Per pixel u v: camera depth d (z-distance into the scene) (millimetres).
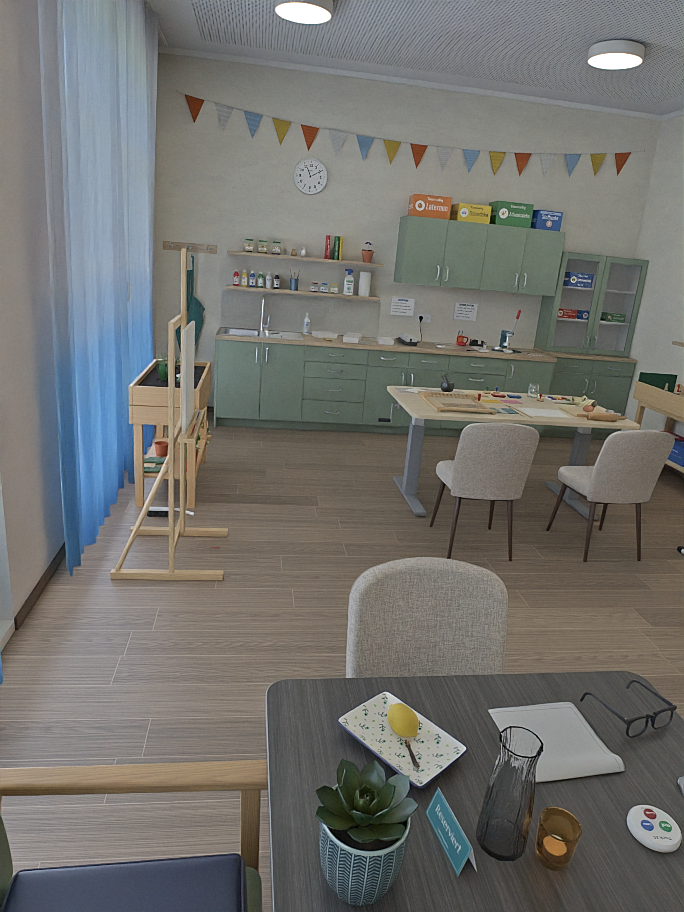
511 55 4851
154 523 3777
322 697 1305
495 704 1329
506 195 6172
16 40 2373
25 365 2648
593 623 3100
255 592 3114
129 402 3760
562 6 3873
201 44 5244
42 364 2863
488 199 6161
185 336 2873
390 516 4198
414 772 1119
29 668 2418
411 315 6409
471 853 944
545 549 3899
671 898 930
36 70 2601
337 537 3811
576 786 1129
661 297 6072
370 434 6138
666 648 2936
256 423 6007
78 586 3021
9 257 2422
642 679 1455
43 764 1982
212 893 1098
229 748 2121
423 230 5852
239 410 5874
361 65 5454
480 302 6472
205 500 4188
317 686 1337
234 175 5785
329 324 6333
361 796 893
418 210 5829
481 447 3433
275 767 1115
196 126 5616
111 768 1174
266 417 5930
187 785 1161
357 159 5886
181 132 5615
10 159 2382
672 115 5960
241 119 5648
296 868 931
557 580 3512
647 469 3646
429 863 957
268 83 5587
